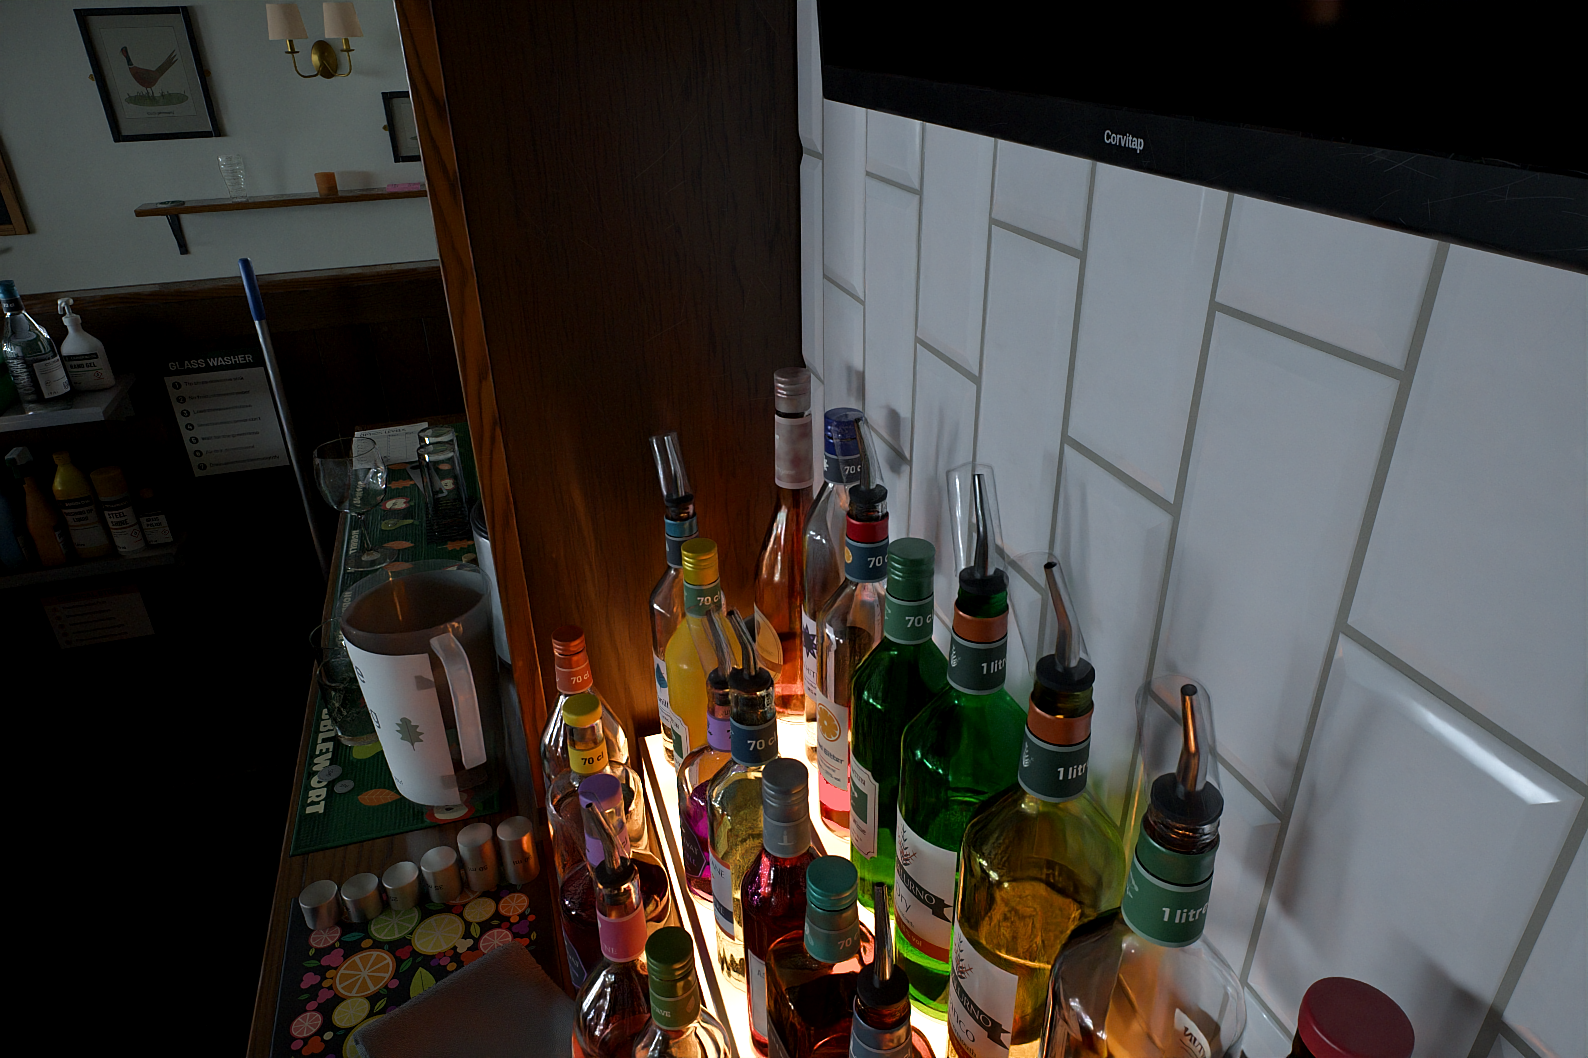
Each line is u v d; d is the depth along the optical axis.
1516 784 0.332
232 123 3.878
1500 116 0.253
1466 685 0.345
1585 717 0.307
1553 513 0.305
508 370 0.929
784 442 0.869
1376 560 0.373
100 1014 2.104
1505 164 0.255
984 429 0.653
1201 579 0.468
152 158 3.851
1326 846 0.417
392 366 2.482
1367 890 0.400
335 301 2.369
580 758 0.919
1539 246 0.252
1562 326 0.294
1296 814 0.435
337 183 4.071
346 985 0.947
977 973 0.556
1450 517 0.339
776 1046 0.667
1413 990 0.386
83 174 3.809
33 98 3.666
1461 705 0.351
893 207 0.732
